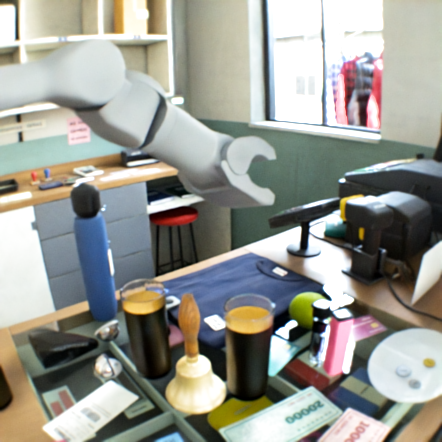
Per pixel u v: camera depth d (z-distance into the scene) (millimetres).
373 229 727
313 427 427
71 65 303
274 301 688
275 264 837
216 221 2453
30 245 1619
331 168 1695
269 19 1865
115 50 337
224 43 2032
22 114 1823
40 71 292
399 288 736
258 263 833
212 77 2193
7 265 1568
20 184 1861
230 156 468
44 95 305
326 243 974
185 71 2363
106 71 332
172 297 689
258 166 2079
